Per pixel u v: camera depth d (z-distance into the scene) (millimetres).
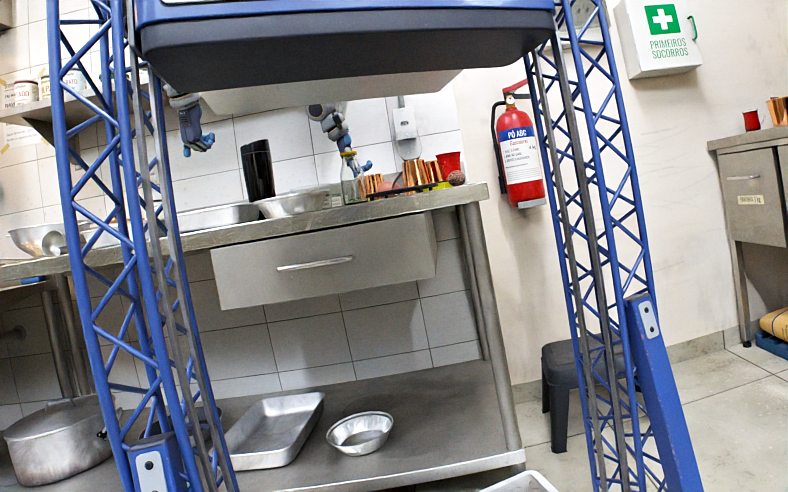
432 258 943
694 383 1512
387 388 1448
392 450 1044
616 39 1726
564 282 602
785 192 1340
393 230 936
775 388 1335
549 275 1673
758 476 965
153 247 344
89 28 1523
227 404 1448
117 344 306
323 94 780
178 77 405
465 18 447
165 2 330
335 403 1373
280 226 906
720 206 1749
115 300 1506
